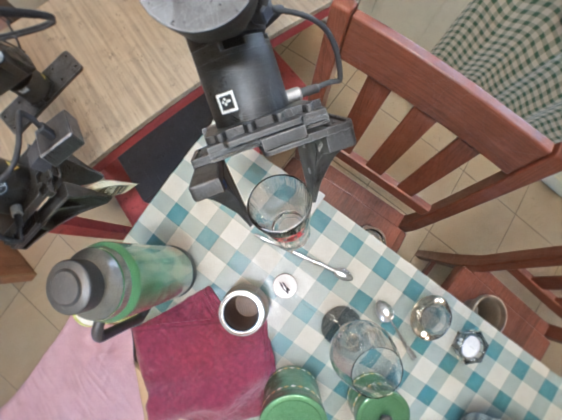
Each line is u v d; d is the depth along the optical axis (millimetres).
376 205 869
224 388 466
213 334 510
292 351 526
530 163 392
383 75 439
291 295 524
